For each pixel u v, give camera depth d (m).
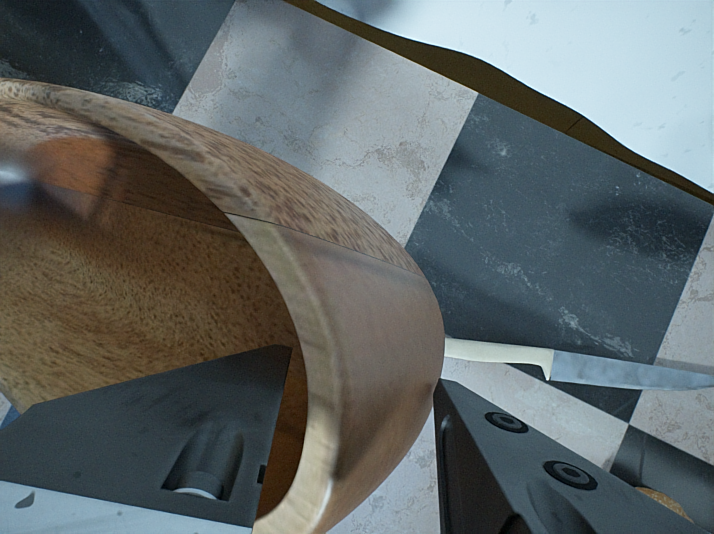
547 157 0.434
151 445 0.068
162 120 0.127
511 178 0.432
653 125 0.396
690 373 0.412
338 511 0.099
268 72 0.437
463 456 0.095
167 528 0.052
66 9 0.440
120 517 0.052
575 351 0.416
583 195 0.431
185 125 0.131
